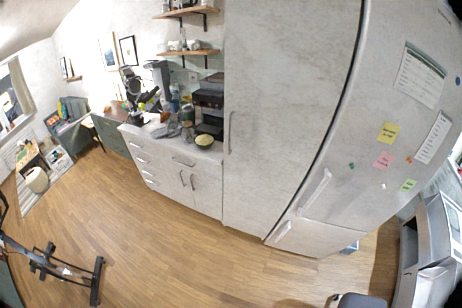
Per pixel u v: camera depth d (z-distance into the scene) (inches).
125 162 80.05
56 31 58.56
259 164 27.86
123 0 36.02
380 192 18.36
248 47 16.67
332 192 23.09
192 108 37.74
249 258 45.75
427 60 5.81
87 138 84.05
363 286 29.99
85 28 49.71
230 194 37.82
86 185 65.34
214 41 38.58
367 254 39.25
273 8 12.53
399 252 34.06
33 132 79.37
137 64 53.00
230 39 16.79
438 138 8.53
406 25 5.54
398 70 9.06
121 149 70.29
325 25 11.42
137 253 44.59
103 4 38.39
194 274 41.25
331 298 30.58
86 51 60.27
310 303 31.08
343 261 39.99
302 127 20.25
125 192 64.79
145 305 30.92
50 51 71.72
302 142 21.62
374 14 7.24
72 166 74.91
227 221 49.13
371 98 12.65
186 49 37.03
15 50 33.80
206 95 31.70
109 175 72.02
